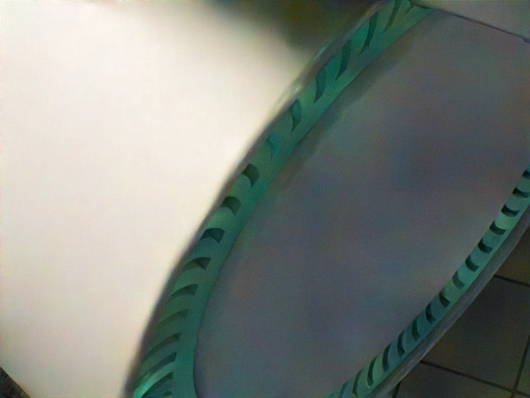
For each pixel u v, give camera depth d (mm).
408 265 147
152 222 94
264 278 113
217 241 104
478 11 53
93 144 98
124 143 96
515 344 1026
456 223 152
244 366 125
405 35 107
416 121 118
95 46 99
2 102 104
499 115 137
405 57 106
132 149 96
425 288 160
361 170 115
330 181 111
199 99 93
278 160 103
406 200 131
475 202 153
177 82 94
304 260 118
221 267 108
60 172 100
